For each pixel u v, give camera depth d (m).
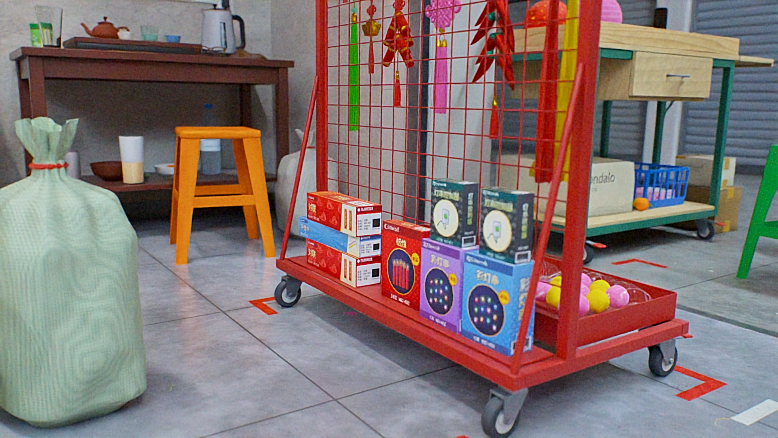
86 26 2.479
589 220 2.304
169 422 1.111
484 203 1.116
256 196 2.241
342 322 1.625
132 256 1.105
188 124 3.025
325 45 1.689
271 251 2.278
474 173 2.360
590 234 2.231
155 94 2.919
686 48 2.365
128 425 1.099
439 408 1.178
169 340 1.485
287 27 3.029
